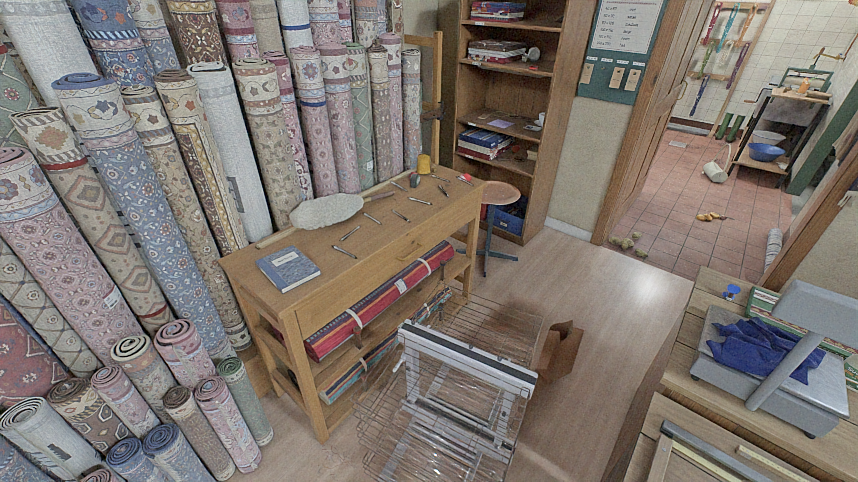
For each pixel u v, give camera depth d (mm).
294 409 1843
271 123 1394
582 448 1706
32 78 1065
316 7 1576
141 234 1214
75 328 1189
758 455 914
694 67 5192
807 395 935
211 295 1562
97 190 1124
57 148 1014
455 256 2237
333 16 1624
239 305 1547
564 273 2731
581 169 2847
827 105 3429
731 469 905
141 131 1154
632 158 2612
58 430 1119
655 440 960
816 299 795
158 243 1247
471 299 2496
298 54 1399
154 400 1315
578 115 2688
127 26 1127
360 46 1615
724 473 894
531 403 1885
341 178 1809
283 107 1493
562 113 2549
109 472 1164
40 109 1027
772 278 2335
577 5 2095
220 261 1387
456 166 3098
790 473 881
